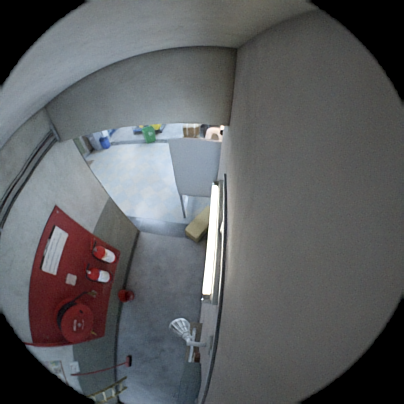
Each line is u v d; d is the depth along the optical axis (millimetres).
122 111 566
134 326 1445
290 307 71
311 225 75
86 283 1007
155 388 606
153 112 579
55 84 158
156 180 3232
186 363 414
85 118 572
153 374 859
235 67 371
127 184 3178
